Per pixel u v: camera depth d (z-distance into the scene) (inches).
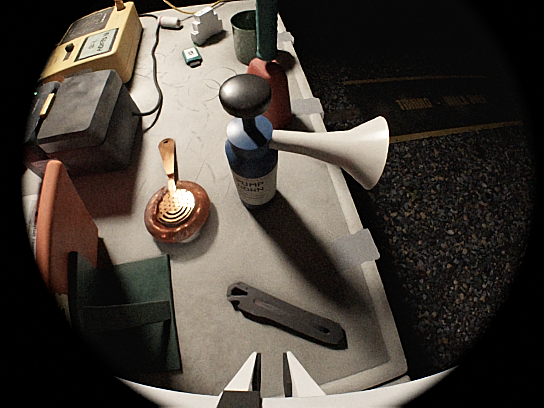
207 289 10.97
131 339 9.41
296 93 17.64
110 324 7.32
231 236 12.27
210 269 11.43
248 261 11.70
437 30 81.57
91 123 10.60
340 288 11.25
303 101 17.20
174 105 16.60
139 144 14.85
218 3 24.49
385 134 7.27
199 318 10.32
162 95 17.06
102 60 15.16
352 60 64.15
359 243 12.32
